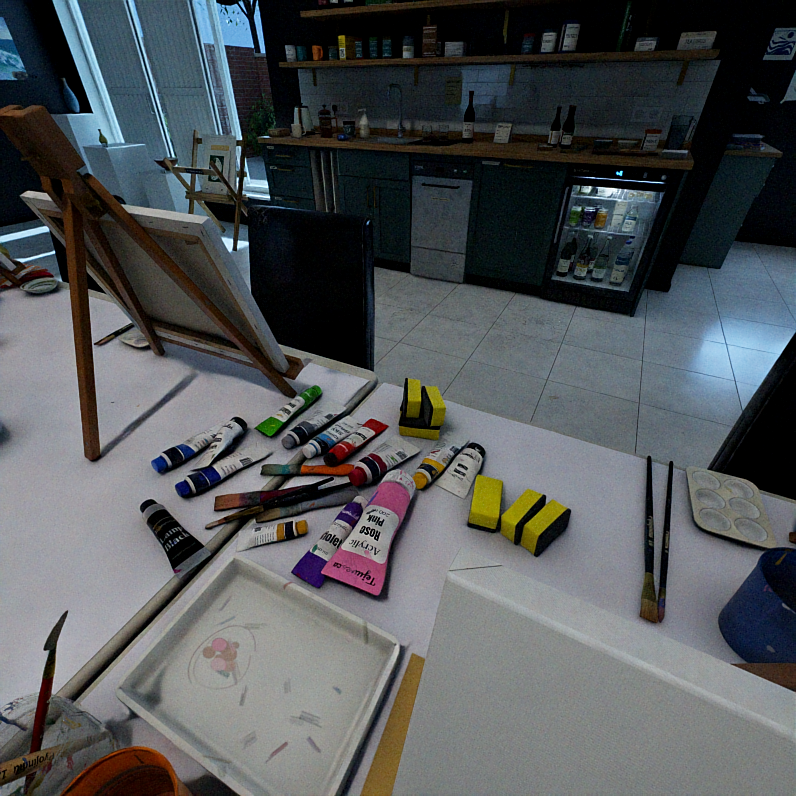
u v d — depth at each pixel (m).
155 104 4.439
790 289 3.170
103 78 4.525
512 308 2.901
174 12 3.752
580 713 0.138
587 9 2.523
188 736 0.384
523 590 0.148
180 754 0.386
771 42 3.395
